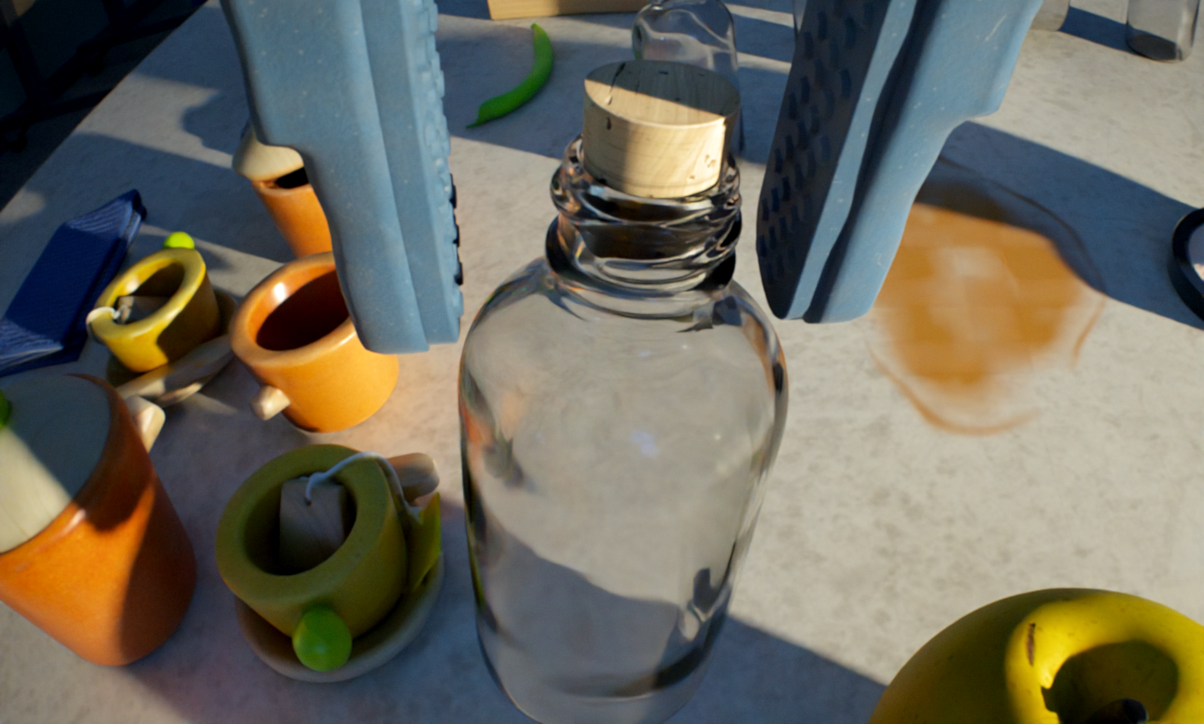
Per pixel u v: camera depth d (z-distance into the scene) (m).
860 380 0.293
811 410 0.286
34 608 0.199
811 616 0.237
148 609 0.229
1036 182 0.360
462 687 0.230
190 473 0.293
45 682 0.233
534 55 0.472
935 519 0.253
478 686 0.230
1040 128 0.389
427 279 0.089
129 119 0.528
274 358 0.268
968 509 0.254
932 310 0.311
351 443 0.296
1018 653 0.145
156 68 0.590
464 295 0.343
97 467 0.204
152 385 0.300
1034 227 0.339
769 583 0.245
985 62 0.074
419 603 0.238
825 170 0.087
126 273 0.320
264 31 0.059
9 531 0.186
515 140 0.420
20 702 0.228
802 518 0.259
